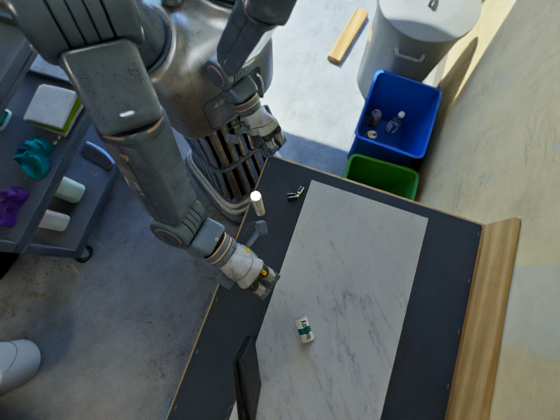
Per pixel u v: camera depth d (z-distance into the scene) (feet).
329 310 2.598
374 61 5.261
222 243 1.620
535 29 3.216
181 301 5.298
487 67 4.040
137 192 1.277
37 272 5.428
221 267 1.674
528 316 2.095
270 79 2.805
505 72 3.530
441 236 2.758
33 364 4.884
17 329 5.200
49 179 4.117
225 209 5.077
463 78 4.743
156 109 0.988
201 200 5.733
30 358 4.839
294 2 1.311
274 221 2.798
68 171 5.310
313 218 2.791
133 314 5.250
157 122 1.038
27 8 0.710
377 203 2.823
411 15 4.322
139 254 5.496
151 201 1.299
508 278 2.355
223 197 4.934
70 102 4.160
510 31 3.747
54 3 0.728
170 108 2.287
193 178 5.410
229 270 1.654
